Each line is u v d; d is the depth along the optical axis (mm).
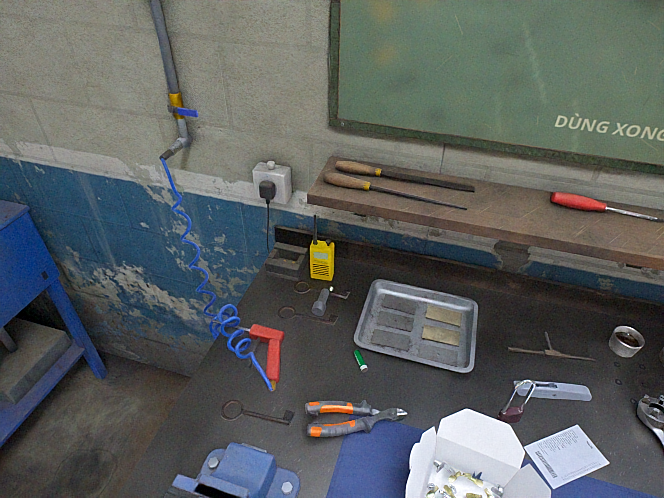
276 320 1027
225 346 969
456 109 873
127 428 1736
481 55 801
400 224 1100
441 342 979
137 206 1340
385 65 861
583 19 725
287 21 878
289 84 958
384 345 970
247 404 865
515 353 968
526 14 743
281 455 790
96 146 1237
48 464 1626
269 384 875
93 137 1219
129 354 1951
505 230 829
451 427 750
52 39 1063
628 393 897
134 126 1154
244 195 1189
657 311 1013
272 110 1008
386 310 1054
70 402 1816
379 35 830
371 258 1166
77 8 993
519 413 826
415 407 866
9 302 1379
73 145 1260
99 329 1889
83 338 1737
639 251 787
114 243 1487
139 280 1578
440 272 1128
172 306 1619
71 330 1698
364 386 899
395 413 841
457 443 747
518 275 1070
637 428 840
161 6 934
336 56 875
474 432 739
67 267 1663
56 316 1930
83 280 1686
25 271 1412
